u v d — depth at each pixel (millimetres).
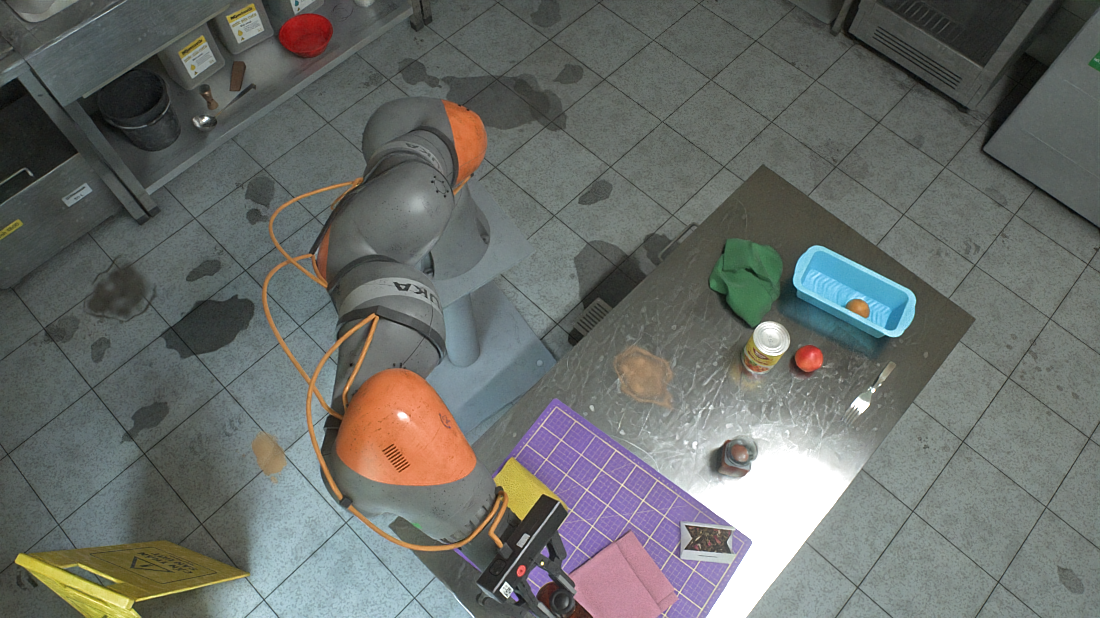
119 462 2303
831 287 1718
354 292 972
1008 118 2718
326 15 2967
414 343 948
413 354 952
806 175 2839
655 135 2905
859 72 3076
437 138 1359
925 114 2987
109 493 2260
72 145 2403
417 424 808
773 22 3187
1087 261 2705
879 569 2217
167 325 2507
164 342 2480
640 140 2893
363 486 816
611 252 2671
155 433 2345
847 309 1623
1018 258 2702
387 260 1046
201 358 2459
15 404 2374
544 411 1571
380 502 825
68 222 2536
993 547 2252
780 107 2982
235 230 2676
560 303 2578
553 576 956
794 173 2842
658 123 2931
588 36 3124
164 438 2339
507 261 1809
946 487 2330
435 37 3102
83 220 2577
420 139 1326
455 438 851
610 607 1394
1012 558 2238
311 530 2230
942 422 2422
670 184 2806
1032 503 2313
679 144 2889
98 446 2323
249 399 2402
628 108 2961
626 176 2817
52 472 2283
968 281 2655
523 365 2462
